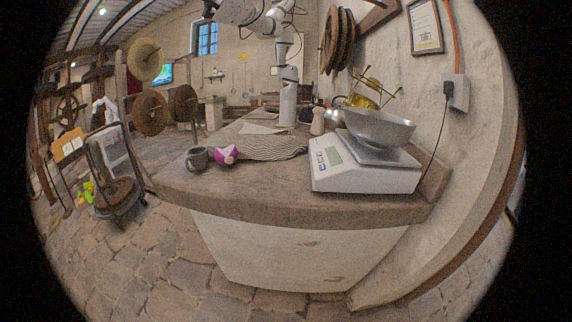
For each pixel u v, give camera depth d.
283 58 0.688
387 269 0.396
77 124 2.266
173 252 0.830
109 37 1.753
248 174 0.405
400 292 0.358
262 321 0.500
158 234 0.940
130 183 1.064
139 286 0.478
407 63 0.376
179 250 0.862
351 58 1.008
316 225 0.322
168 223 1.071
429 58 0.249
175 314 0.418
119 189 0.973
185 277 0.681
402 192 0.299
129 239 0.788
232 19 0.269
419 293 0.316
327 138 0.484
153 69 1.226
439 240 0.206
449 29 0.107
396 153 0.324
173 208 1.246
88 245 0.467
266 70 3.308
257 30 0.370
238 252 0.503
